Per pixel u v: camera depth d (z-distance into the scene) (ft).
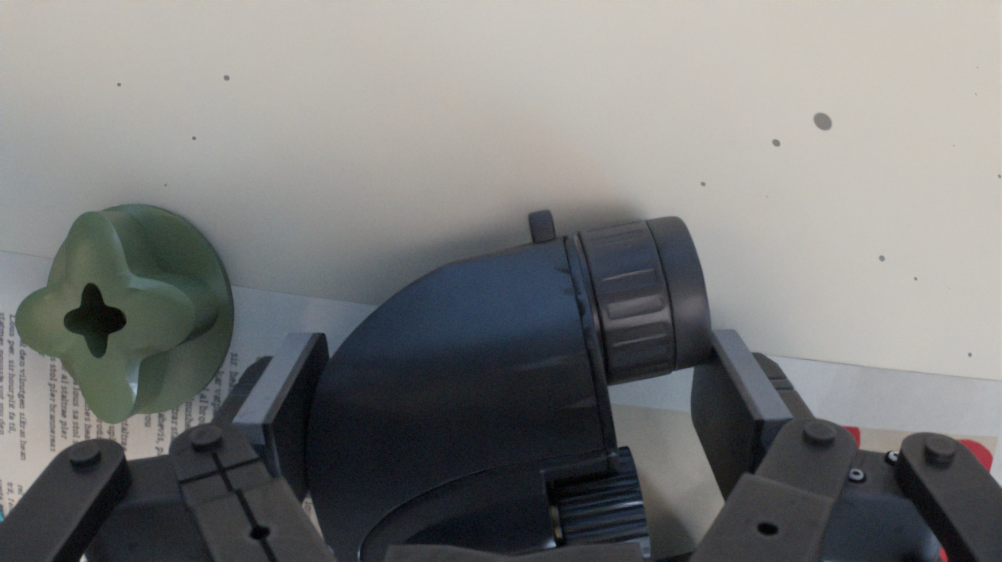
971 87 0.507
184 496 0.290
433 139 0.495
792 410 0.381
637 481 0.403
